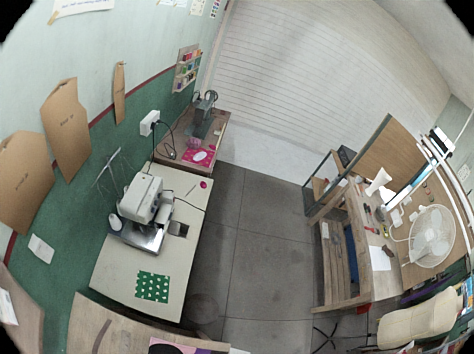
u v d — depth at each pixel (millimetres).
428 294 1411
